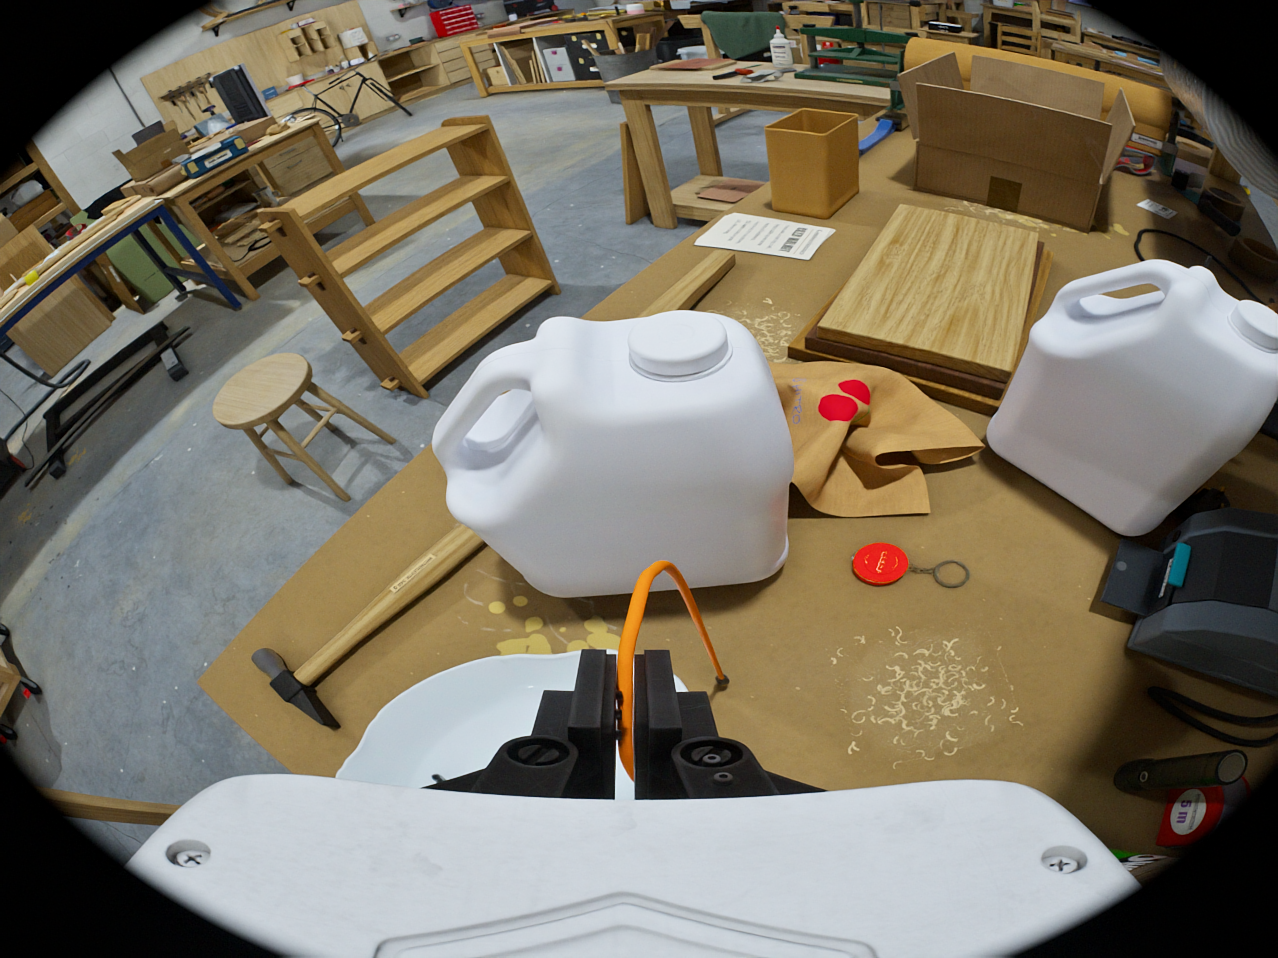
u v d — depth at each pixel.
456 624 0.483
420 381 1.891
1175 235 0.705
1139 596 0.379
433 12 4.753
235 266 2.486
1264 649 0.264
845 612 0.445
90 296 2.863
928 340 0.536
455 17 4.954
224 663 0.477
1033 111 0.575
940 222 0.671
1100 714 0.345
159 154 2.046
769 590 0.467
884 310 0.570
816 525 0.497
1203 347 0.268
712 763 0.084
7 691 1.210
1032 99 0.844
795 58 4.242
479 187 1.675
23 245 2.254
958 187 0.793
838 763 0.368
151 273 2.981
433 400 1.941
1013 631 0.408
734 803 0.057
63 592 1.647
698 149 2.368
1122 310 0.351
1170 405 0.307
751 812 0.055
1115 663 0.369
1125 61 2.595
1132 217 0.759
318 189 1.374
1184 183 0.804
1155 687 0.336
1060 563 0.435
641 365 0.287
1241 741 0.281
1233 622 0.280
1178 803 0.258
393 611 0.481
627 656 0.128
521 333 2.096
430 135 1.531
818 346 0.589
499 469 0.349
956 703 0.380
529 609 0.484
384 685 0.452
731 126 3.293
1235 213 0.721
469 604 0.493
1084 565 0.429
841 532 0.490
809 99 1.540
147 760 1.194
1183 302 0.267
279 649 0.483
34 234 2.282
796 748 0.381
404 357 1.985
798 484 0.464
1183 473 0.329
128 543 1.753
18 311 1.628
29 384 2.884
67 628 1.535
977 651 0.404
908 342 0.537
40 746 1.202
